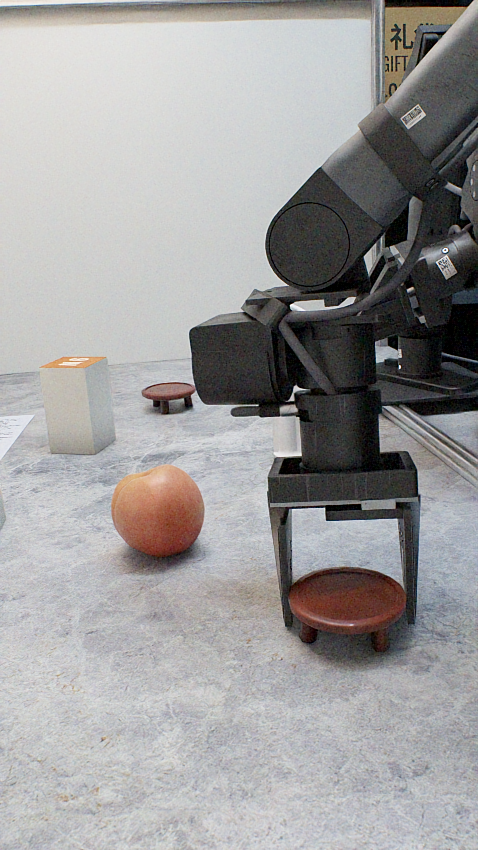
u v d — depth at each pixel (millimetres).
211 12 1248
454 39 411
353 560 604
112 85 1258
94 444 893
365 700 436
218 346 509
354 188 448
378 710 426
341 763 388
